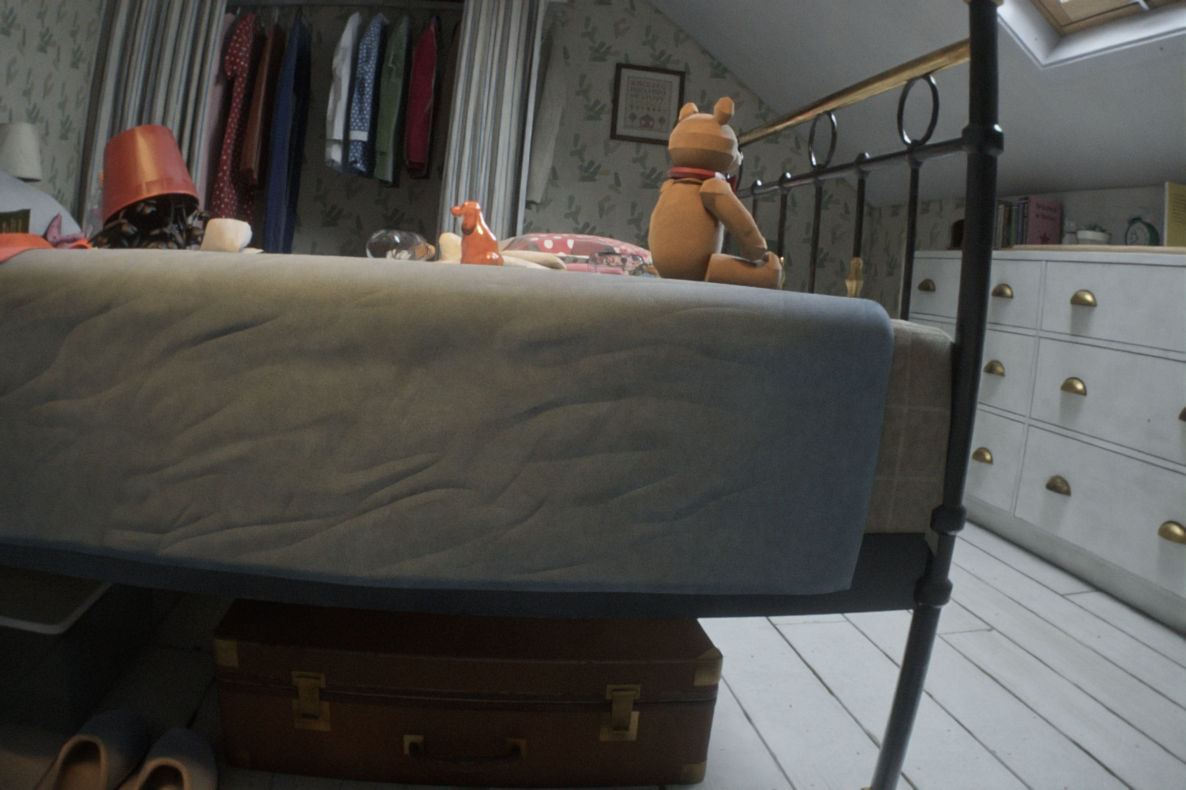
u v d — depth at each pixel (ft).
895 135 9.409
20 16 6.051
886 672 4.240
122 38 7.984
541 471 2.279
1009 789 2.999
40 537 2.048
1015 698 3.867
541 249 5.029
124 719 2.700
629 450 2.313
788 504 2.418
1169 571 4.693
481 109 8.799
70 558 2.116
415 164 9.198
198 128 8.294
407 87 10.064
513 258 3.296
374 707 2.852
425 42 8.805
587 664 2.962
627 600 2.425
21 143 5.695
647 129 11.164
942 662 4.360
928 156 2.746
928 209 10.287
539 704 2.952
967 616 5.082
